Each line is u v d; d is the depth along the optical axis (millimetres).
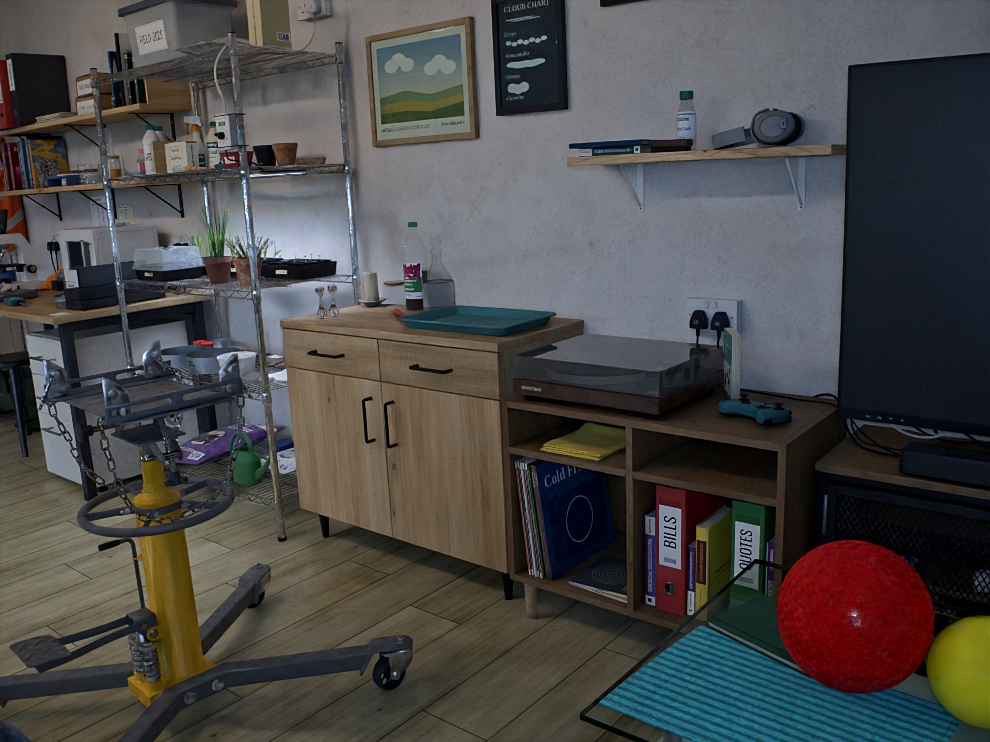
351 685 2102
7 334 5994
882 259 1807
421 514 2582
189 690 1935
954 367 1758
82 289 3349
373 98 2926
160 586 1931
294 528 3089
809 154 1915
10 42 4570
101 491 3539
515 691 2049
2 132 4290
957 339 1744
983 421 1742
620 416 2052
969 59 1629
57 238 4561
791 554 1887
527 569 2375
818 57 2021
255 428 3527
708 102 2214
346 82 3018
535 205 2618
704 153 2070
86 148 4251
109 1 3874
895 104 1730
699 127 2243
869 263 1826
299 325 2763
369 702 2029
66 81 4238
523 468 2286
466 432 2399
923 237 1748
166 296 3699
